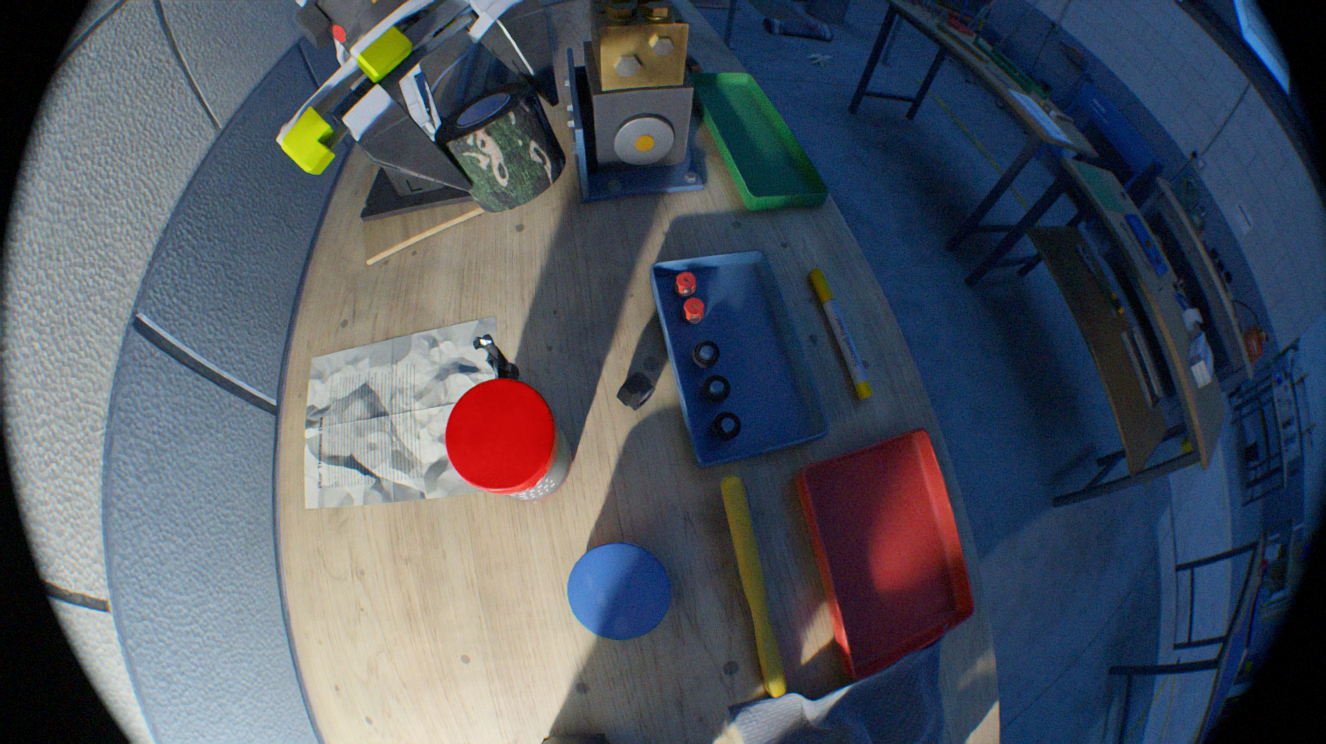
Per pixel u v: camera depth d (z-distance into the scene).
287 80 0.308
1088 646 0.839
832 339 0.404
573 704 0.242
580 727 0.232
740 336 0.395
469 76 0.573
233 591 0.169
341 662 0.220
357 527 0.285
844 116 2.136
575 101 0.391
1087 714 0.637
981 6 3.991
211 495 0.187
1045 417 1.351
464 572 0.283
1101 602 0.933
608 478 0.331
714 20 2.683
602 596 0.251
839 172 1.871
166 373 0.159
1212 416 0.514
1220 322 0.914
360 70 0.136
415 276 0.405
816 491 0.333
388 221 0.428
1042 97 1.187
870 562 0.305
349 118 0.129
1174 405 1.439
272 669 0.166
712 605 0.290
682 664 0.265
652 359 0.382
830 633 0.279
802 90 2.227
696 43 0.682
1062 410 1.371
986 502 1.186
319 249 0.416
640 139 0.421
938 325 1.510
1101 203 0.847
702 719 0.242
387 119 0.138
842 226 0.477
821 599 0.293
